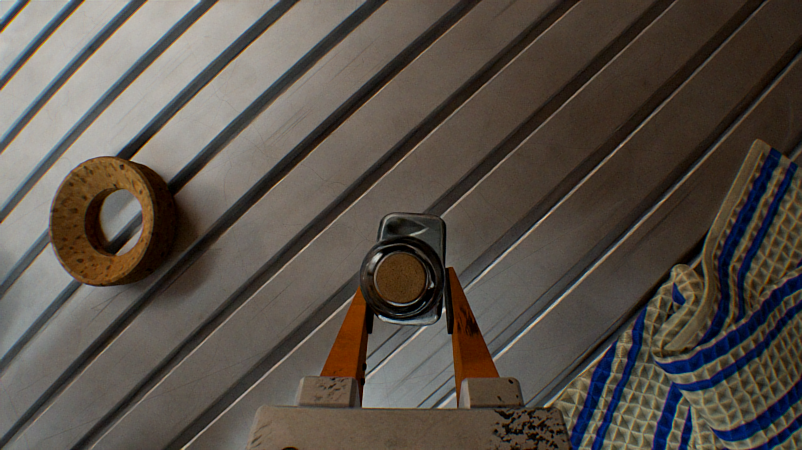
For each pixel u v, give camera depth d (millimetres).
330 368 139
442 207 290
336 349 147
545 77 279
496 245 286
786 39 270
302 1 294
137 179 268
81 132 309
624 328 270
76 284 297
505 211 275
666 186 281
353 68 288
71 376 300
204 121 292
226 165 289
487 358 143
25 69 306
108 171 275
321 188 284
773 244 260
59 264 293
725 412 230
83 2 306
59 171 298
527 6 283
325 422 108
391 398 272
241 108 291
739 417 228
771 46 270
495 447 102
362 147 284
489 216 276
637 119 285
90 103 300
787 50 270
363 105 286
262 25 301
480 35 284
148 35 300
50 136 300
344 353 145
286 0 297
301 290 280
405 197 280
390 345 286
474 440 104
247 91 292
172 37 305
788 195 261
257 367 291
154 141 294
